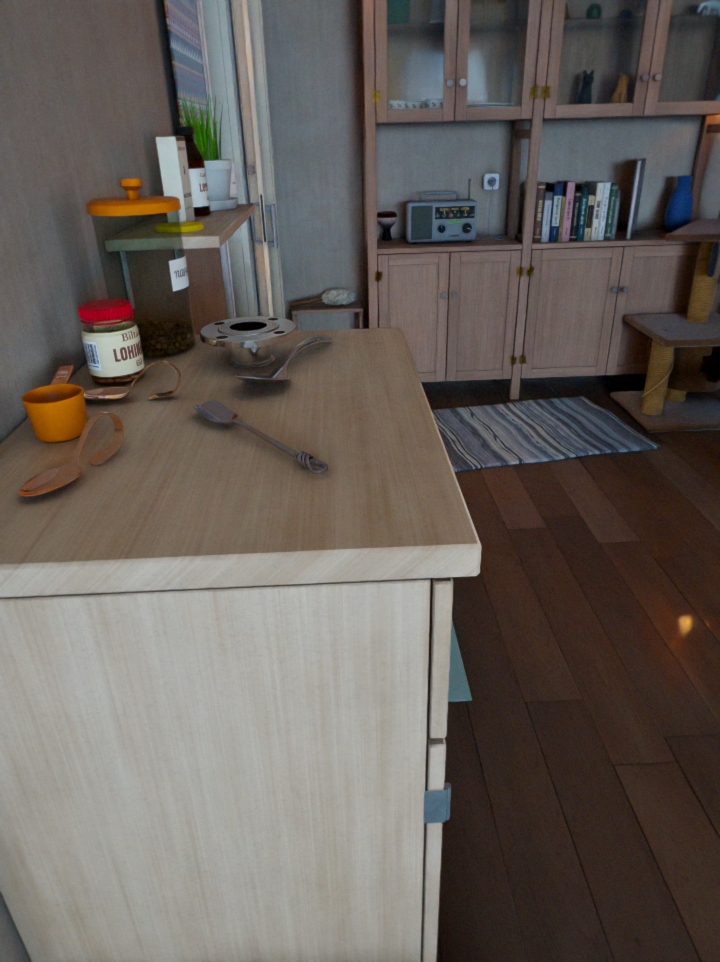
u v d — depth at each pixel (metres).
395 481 0.597
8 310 0.734
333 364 0.905
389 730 0.585
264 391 0.817
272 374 0.859
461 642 1.675
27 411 0.681
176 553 0.502
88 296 0.973
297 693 0.561
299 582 0.510
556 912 1.093
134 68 1.254
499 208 3.096
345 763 0.601
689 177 2.901
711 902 1.100
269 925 0.707
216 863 0.657
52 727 0.567
